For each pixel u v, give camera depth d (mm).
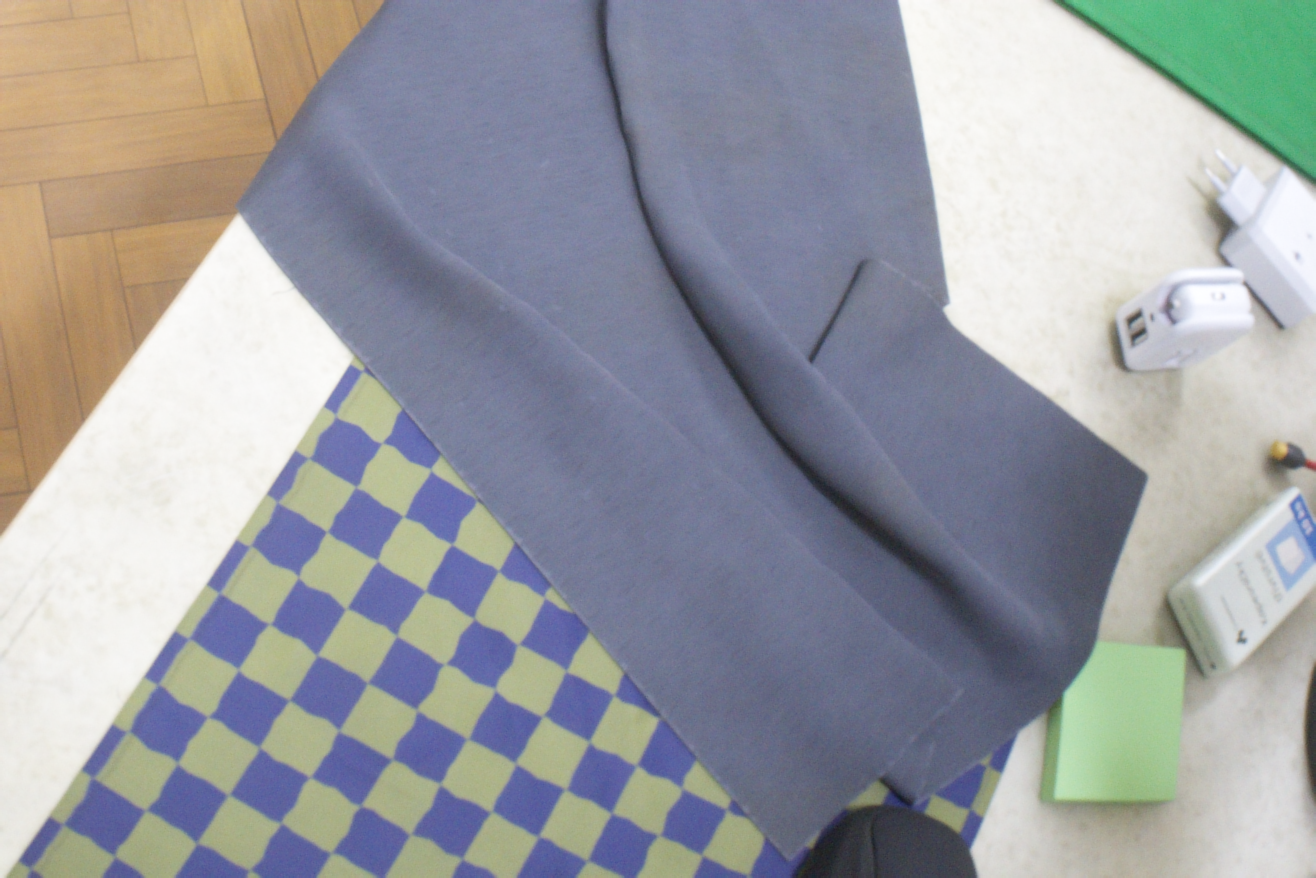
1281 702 527
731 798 471
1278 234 647
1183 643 539
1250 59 760
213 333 540
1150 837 480
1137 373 620
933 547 519
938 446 576
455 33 642
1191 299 579
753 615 508
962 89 695
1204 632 526
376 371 544
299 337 547
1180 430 606
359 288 563
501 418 544
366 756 458
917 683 501
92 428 508
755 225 621
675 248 592
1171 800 482
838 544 540
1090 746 493
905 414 581
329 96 609
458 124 617
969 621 520
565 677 489
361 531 507
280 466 516
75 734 441
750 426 564
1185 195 692
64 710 445
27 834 416
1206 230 681
